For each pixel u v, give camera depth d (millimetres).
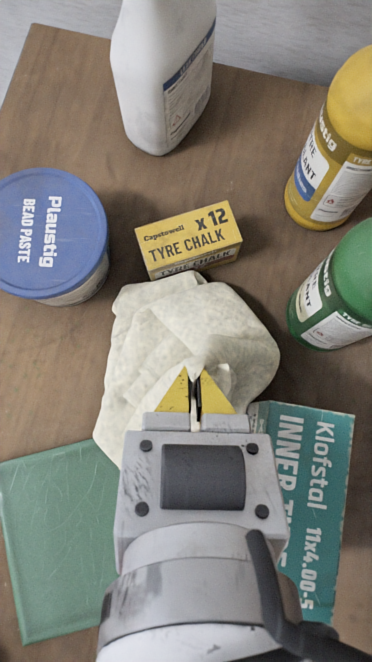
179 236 380
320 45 478
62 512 380
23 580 370
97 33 537
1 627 371
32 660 367
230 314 384
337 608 375
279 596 97
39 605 367
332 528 269
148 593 150
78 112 457
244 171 446
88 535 377
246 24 475
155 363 385
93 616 365
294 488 273
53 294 347
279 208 439
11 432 400
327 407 405
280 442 278
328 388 408
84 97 460
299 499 272
